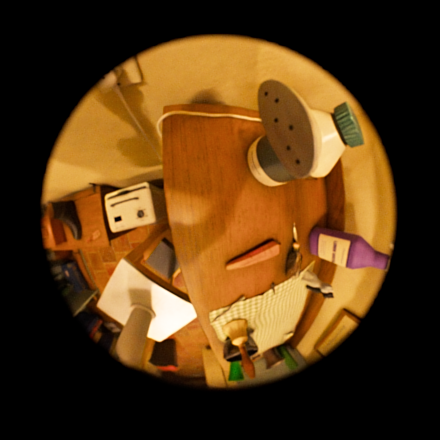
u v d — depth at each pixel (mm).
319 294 295
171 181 175
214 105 176
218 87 143
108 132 170
